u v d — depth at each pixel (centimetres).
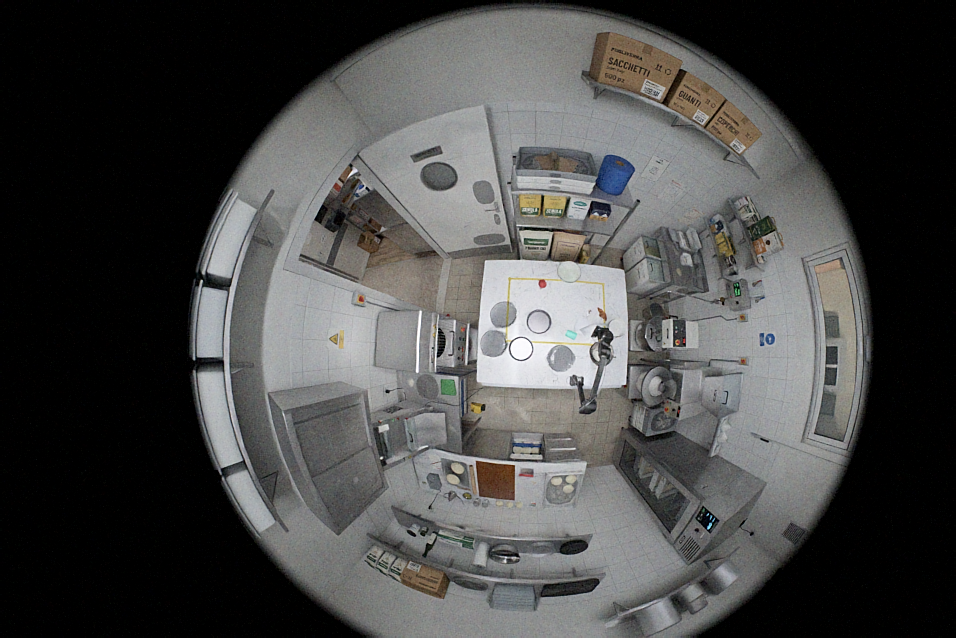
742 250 85.1
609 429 233.6
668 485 121.2
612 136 66.0
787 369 45.4
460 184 106.6
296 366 42.2
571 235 173.4
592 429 233.8
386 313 109.2
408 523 82.0
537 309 158.4
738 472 62.6
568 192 102.0
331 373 68.7
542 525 117.1
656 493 120.1
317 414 40.6
